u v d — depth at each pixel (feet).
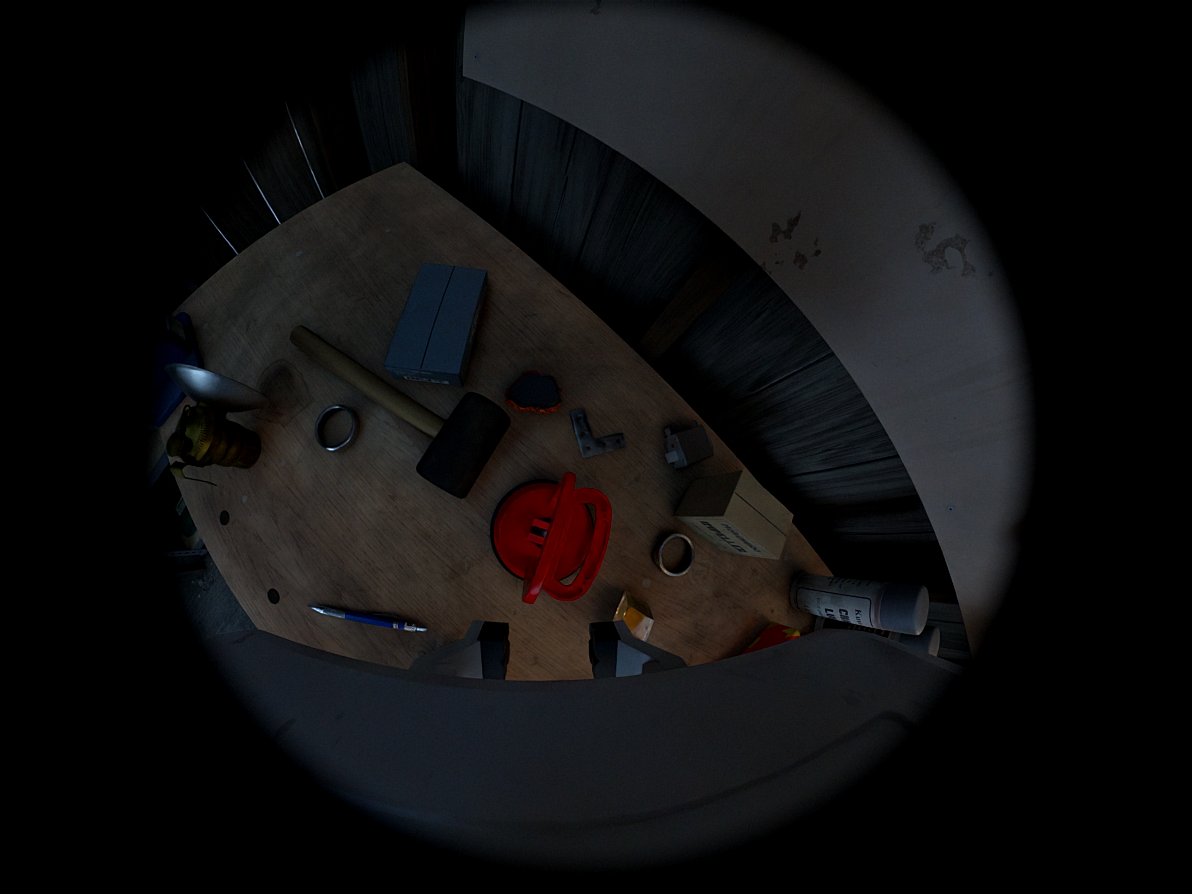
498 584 0.948
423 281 1.040
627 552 1.104
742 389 1.437
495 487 1.036
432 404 1.046
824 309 0.623
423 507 0.946
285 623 0.668
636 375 1.325
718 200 0.615
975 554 0.565
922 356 0.485
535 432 1.130
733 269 0.781
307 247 1.029
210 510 0.655
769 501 0.959
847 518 1.421
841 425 1.120
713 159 0.539
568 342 1.274
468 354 1.091
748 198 0.561
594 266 1.525
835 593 1.024
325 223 1.086
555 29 0.418
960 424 0.475
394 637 0.792
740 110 0.409
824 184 0.420
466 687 0.171
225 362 0.794
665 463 1.249
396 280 1.126
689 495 1.186
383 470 0.935
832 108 0.293
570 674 0.918
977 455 0.462
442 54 0.780
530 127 1.036
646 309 1.514
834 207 0.440
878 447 1.024
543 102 0.640
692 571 1.154
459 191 1.718
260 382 0.842
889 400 0.623
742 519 0.907
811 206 0.475
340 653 0.710
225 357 0.797
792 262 0.603
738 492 0.929
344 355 0.911
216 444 0.559
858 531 1.406
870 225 0.409
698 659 1.054
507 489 1.046
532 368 1.196
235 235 1.645
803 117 0.343
